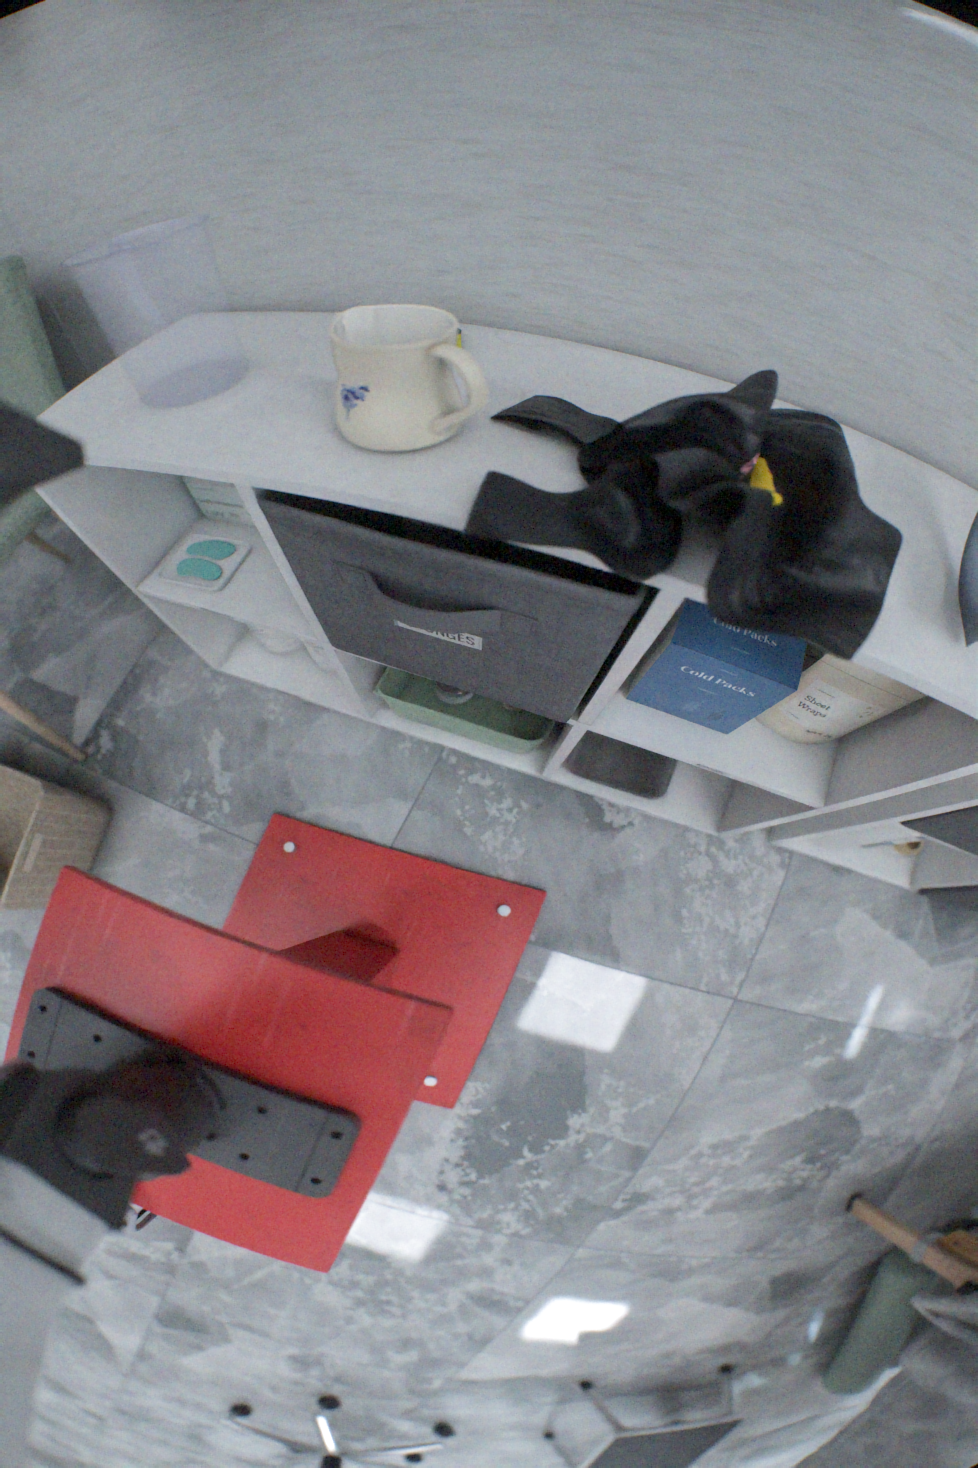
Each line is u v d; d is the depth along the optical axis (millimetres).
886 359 286
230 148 196
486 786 876
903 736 457
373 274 360
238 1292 530
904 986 764
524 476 322
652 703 577
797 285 256
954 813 469
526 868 835
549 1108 707
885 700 451
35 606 984
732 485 208
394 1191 647
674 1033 749
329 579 431
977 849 523
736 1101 705
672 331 350
